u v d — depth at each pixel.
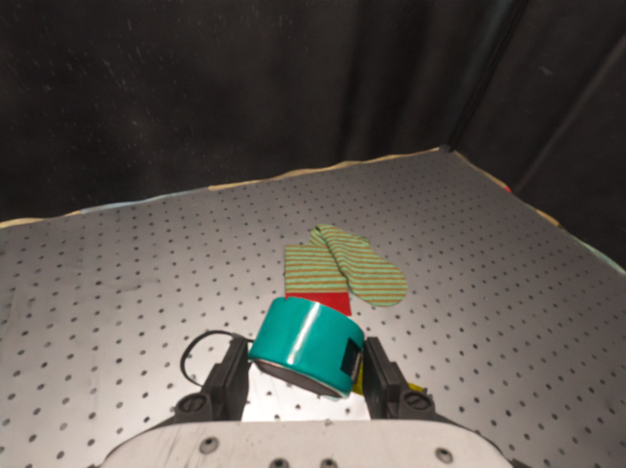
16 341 0.347
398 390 0.112
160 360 0.347
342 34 0.481
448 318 0.423
